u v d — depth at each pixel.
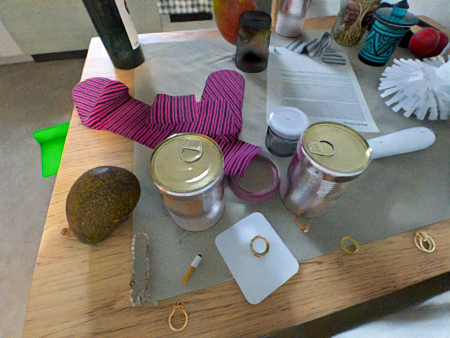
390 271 0.260
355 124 0.405
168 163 0.207
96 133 0.368
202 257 0.259
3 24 1.474
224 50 0.545
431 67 0.427
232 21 0.465
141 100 0.421
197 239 0.270
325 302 0.238
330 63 0.524
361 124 0.405
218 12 0.466
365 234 0.284
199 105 0.408
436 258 0.270
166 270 0.249
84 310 0.225
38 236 0.980
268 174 0.332
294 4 0.532
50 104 1.492
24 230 0.993
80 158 0.336
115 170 0.244
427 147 0.378
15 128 1.352
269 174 0.332
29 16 1.476
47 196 1.096
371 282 0.252
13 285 0.863
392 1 0.865
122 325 0.219
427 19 0.725
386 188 0.326
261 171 0.335
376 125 0.406
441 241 0.283
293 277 0.251
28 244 0.958
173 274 0.247
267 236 0.270
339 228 0.287
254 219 0.285
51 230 0.271
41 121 1.396
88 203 0.221
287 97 0.444
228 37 0.500
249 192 0.300
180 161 0.209
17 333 0.773
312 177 0.225
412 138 0.343
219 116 0.382
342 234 0.282
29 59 1.768
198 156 0.211
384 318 0.235
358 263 0.263
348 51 0.567
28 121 1.391
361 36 0.558
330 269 0.258
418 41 0.508
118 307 0.228
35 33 1.564
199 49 0.542
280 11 0.566
